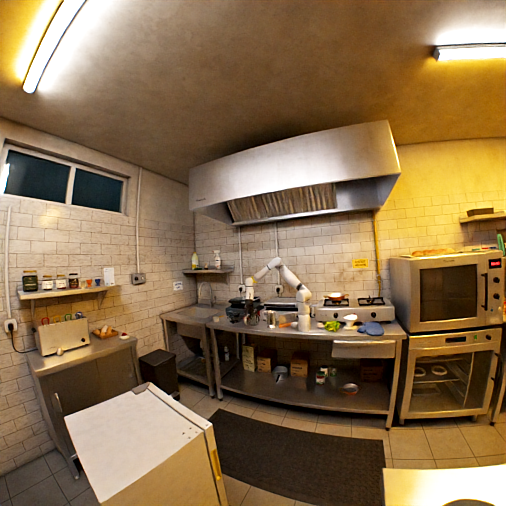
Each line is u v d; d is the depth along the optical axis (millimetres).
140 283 1916
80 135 1239
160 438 509
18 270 916
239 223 2364
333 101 1216
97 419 535
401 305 1370
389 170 1082
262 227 2367
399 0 466
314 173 1287
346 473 818
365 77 962
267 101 1233
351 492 678
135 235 1915
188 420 632
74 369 904
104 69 756
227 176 1579
